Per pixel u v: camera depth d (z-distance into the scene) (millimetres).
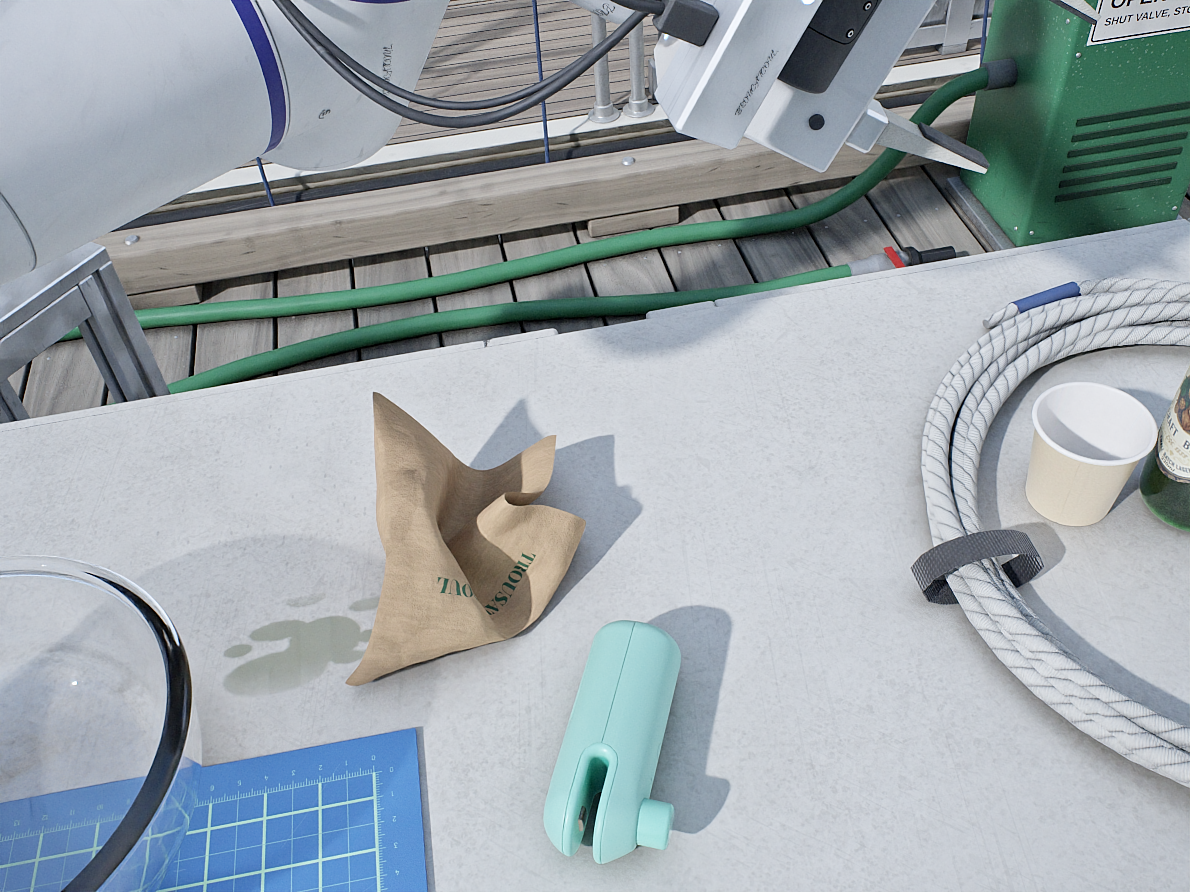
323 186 2461
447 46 2817
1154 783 508
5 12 374
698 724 542
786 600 590
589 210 2156
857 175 2226
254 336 2047
